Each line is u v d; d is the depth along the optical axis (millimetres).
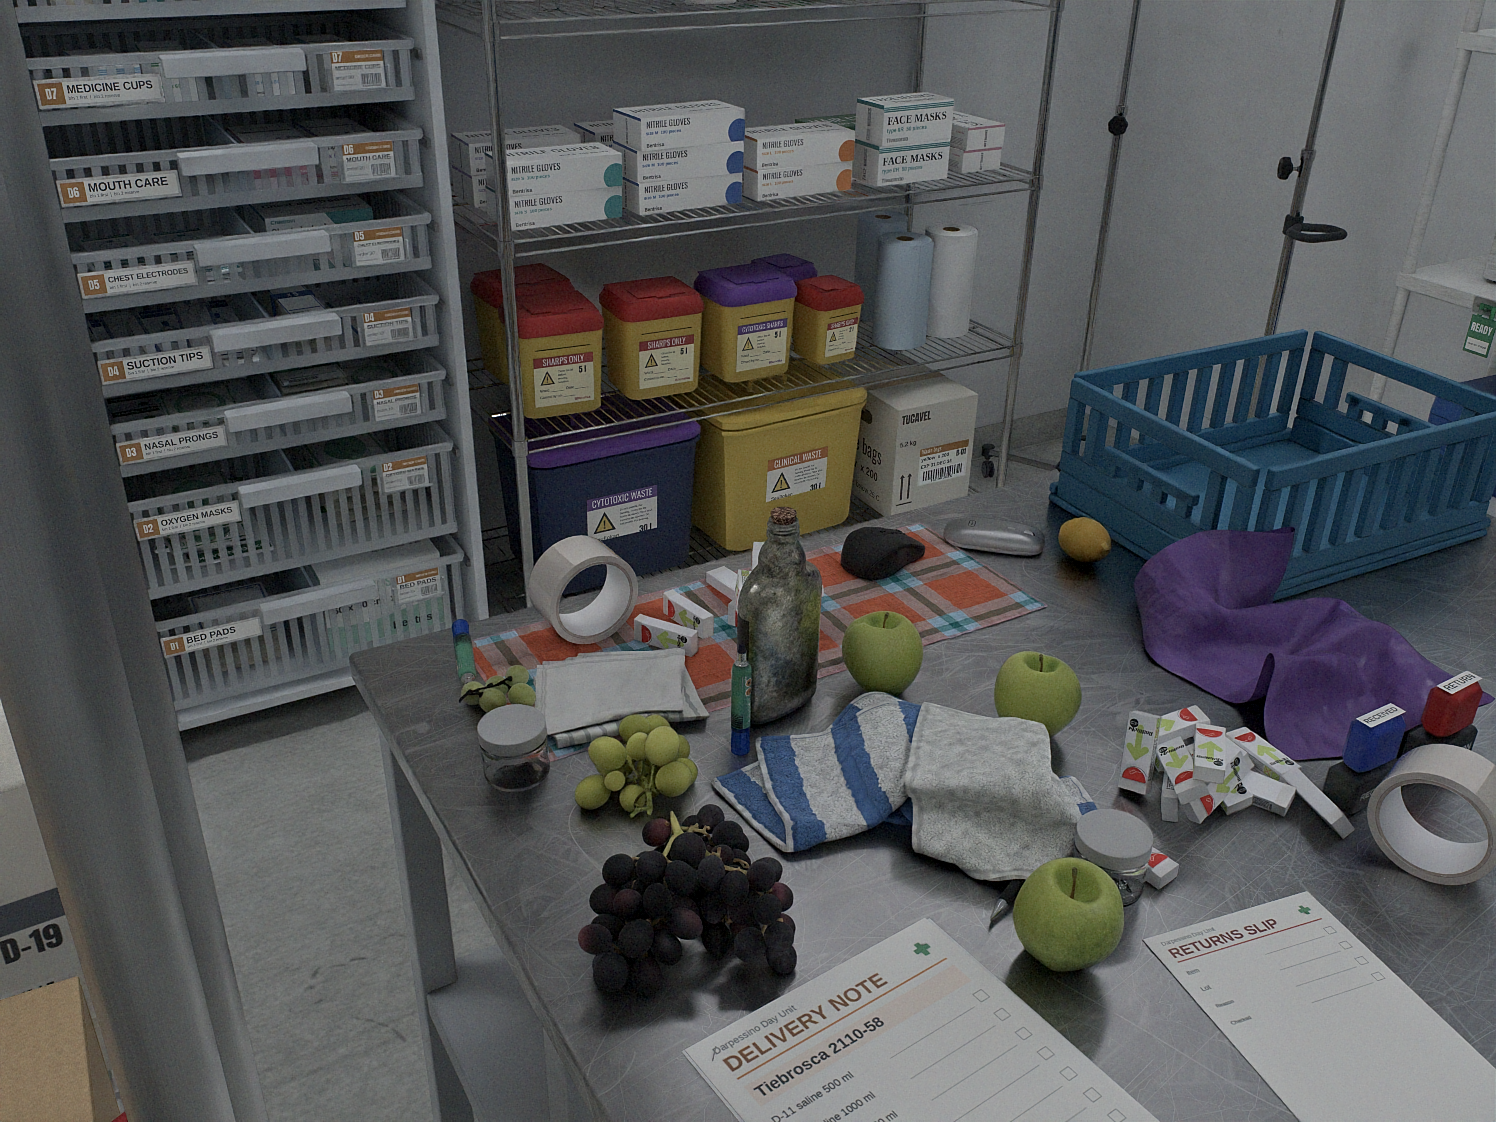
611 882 923
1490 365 2885
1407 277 2578
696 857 932
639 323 2751
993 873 1001
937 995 905
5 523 219
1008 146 3591
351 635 2778
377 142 2304
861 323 3595
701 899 930
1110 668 1270
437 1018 1407
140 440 2321
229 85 2191
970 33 3378
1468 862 1002
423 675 1238
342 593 2605
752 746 1151
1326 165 3177
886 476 3299
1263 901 993
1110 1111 824
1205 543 1338
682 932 894
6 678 235
